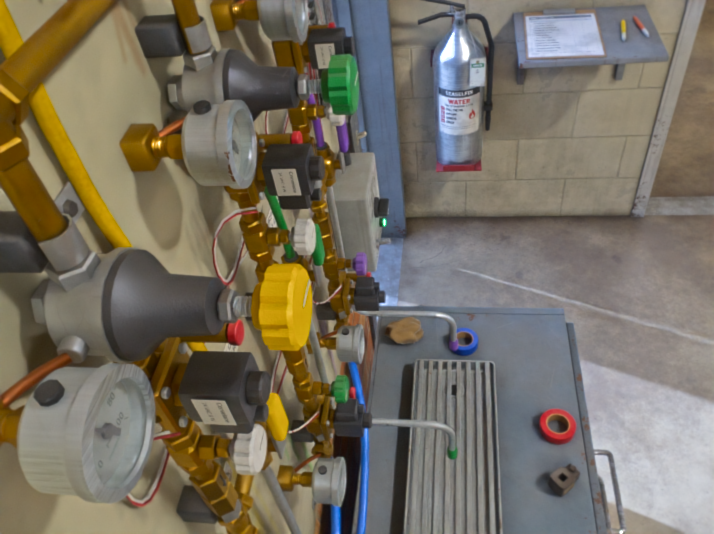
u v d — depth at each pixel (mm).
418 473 1046
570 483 976
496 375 1168
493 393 1121
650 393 2054
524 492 1007
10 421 237
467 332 1223
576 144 2431
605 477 1875
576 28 1949
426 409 1130
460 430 1062
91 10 269
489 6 2083
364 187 937
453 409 1124
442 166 2358
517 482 1020
